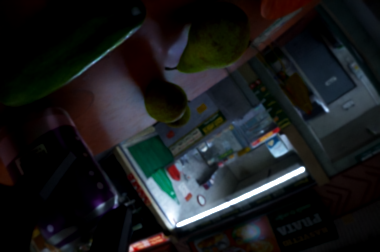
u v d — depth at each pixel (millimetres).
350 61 4776
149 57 213
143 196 3978
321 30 4891
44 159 95
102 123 298
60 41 98
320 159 2496
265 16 230
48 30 99
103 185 159
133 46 178
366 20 1787
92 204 142
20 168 135
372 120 4168
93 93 207
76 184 142
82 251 6820
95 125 287
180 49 240
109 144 430
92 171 158
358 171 2284
